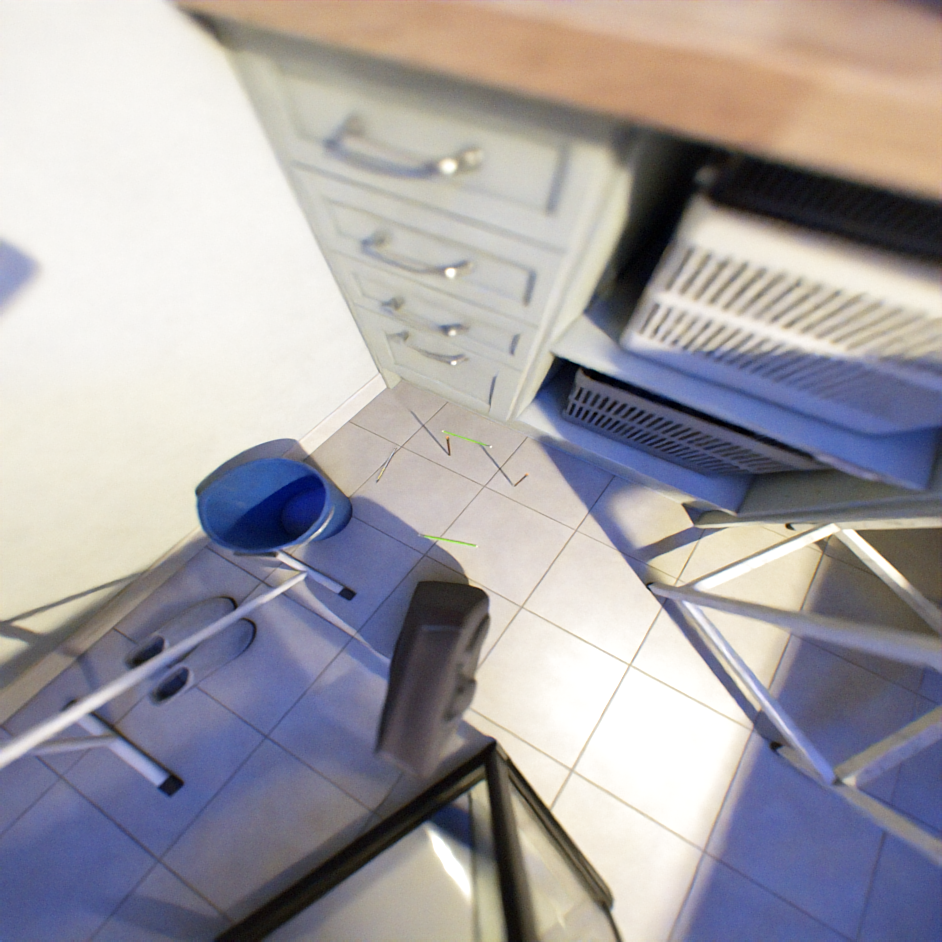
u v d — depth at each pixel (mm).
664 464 842
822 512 618
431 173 374
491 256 438
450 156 348
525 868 475
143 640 770
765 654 820
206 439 680
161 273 441
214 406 643
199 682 784
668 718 766
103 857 665
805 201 541
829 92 185
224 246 477
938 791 720
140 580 792
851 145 198
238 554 668
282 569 886
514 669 801
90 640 794
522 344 565
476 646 549
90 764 722
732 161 370
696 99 210
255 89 375
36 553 559
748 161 531
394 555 904
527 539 925
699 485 821
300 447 952
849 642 423
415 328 687
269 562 893
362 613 846
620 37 202
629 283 634
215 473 765
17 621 616
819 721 767
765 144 213
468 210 387
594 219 346
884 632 394
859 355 388
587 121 267
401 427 1062
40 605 632
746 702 780
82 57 294
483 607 651
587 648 821
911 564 910
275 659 804
